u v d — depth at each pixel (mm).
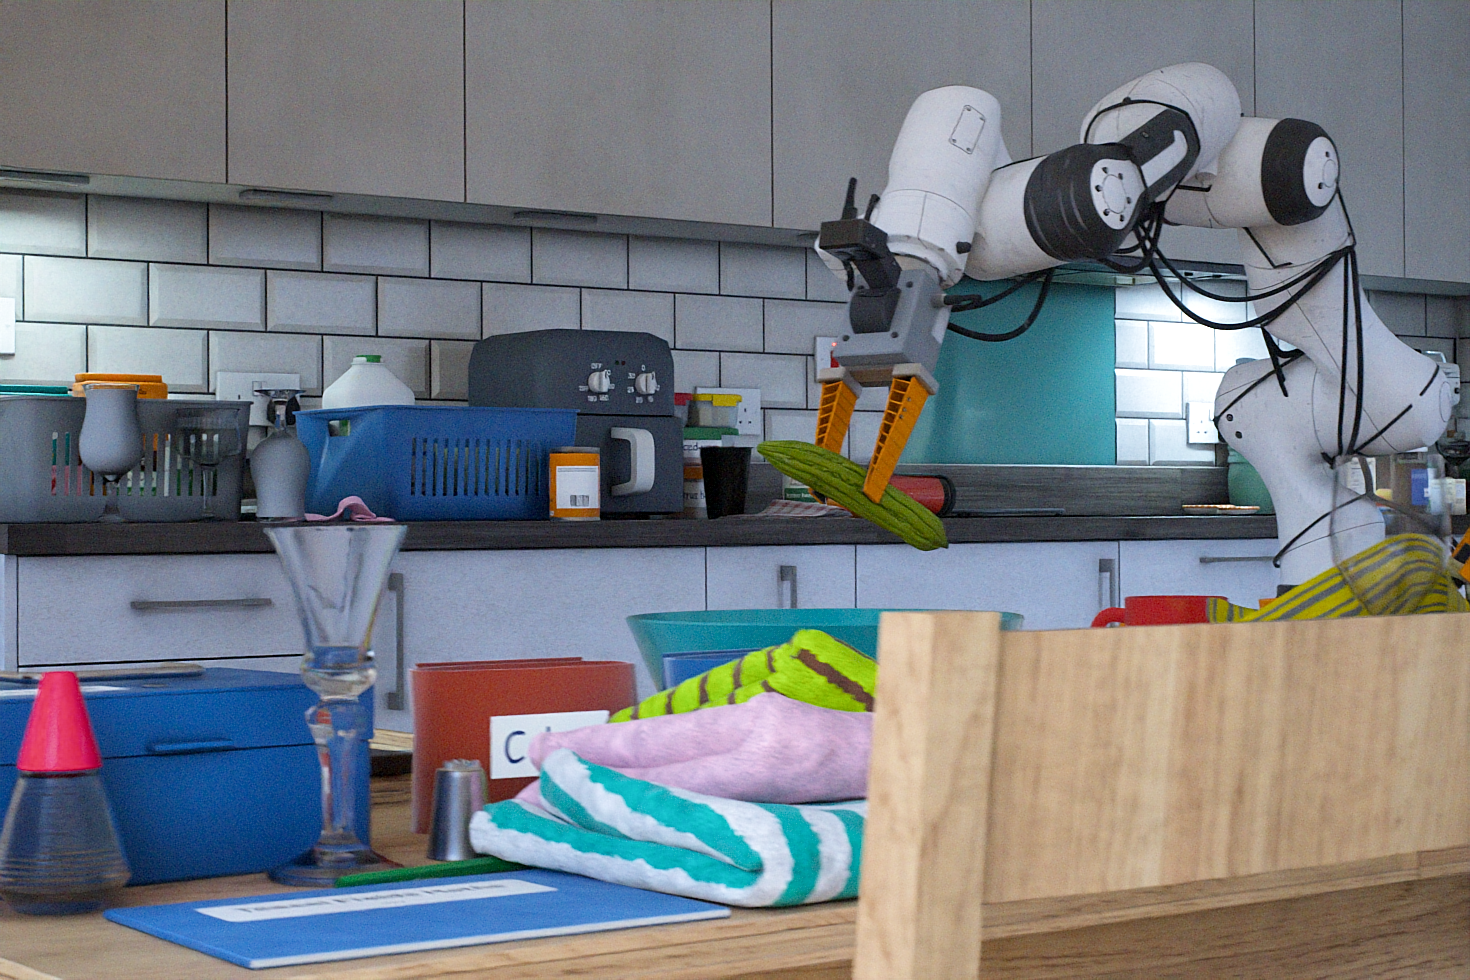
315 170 3833
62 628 3365
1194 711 973
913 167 2235
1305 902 1342
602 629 3877
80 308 4012
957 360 5117
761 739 1143
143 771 1161
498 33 4029
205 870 1181
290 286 4231
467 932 1002
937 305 2190
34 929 1041
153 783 1164
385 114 3906
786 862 1068
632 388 4223
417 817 1351
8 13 3551
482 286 4460
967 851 912
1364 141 5284
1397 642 1043
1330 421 2741
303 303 4245
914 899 898
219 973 937
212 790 1183
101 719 1148
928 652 893
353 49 3875
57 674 1085
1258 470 2809
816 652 1233
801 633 1248
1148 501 5421
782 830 1076
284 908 1066
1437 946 1407
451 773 1246
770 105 4353
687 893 1104
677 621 1604
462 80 3989
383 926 1018
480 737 1345
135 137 3662
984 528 4317
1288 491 2766
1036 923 1151
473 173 3999
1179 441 5495
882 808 912
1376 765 1042
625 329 4633
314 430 3946
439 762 1341
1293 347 5718
